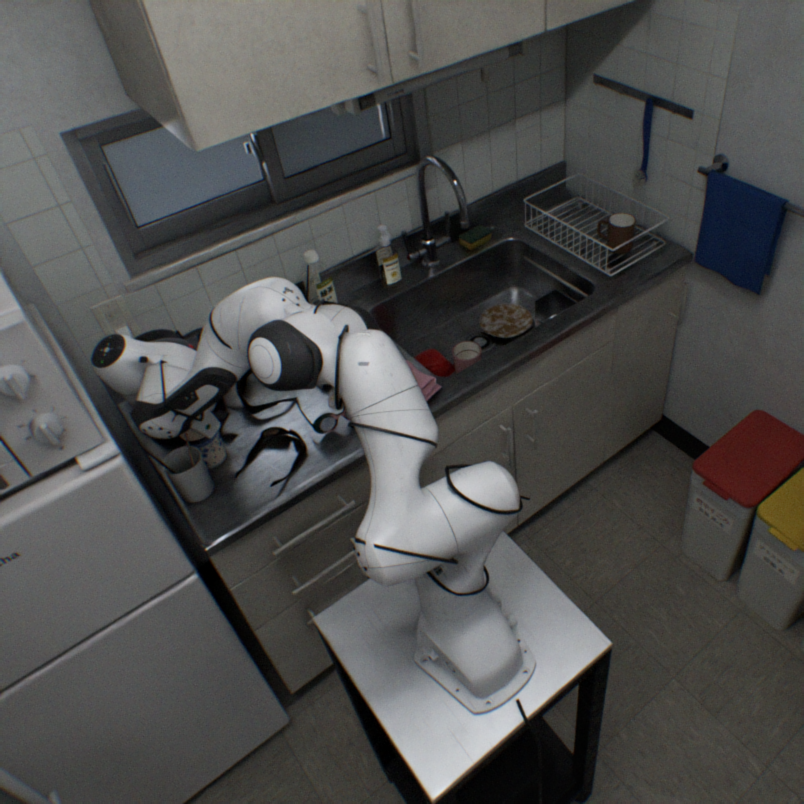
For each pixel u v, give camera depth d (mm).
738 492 1950
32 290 1510
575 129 2264
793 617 2059
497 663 1153
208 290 1771
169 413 1209
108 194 1560
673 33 1815
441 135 1991
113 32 1277
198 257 1701
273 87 1255
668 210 2118
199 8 1115
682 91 1878
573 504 2478
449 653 1154
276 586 1672
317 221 1873
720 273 1981
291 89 1277
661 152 2033
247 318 1078
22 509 1107
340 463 1583
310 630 1857
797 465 2016
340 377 1001
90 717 1431
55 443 1081
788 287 1917
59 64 1336
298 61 1260
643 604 2193
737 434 2101
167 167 1621
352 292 2051
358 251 2012
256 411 1692
